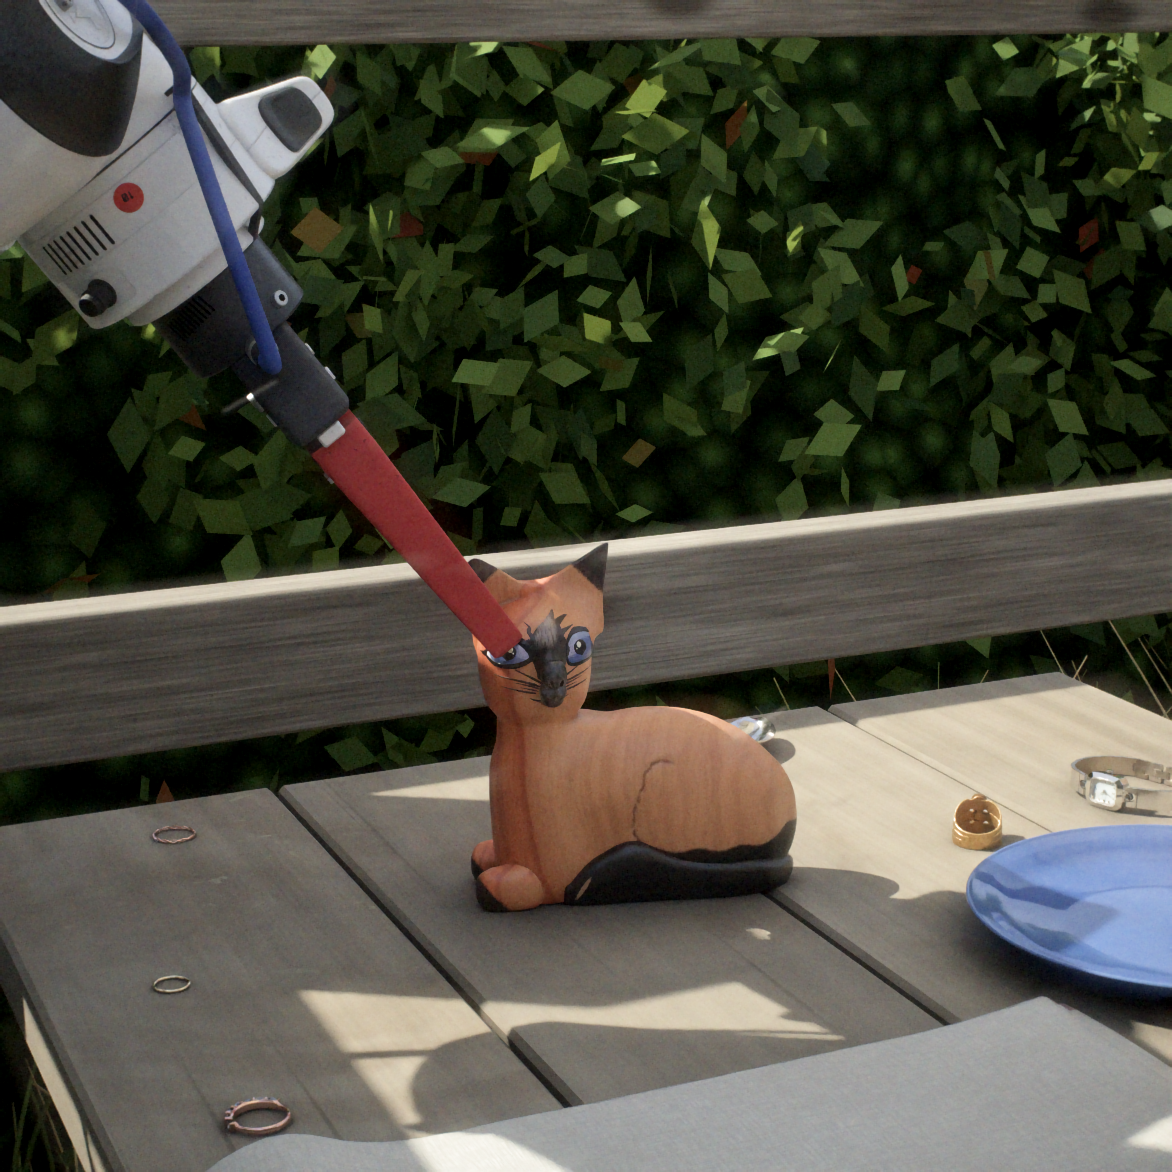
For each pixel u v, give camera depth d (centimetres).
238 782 207.3
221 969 87.2
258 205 81.6
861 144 234.2
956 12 136.3
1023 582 147.6
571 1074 78.2
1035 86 226.3
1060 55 227.9
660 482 231.6
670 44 213.5
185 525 195.4
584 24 126.9
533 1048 80.2
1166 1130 71.9
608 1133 72.7
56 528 192.8
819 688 233.5
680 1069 78.5
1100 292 259.7
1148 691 253.8
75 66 69.8
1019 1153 71.1
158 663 125.1
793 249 211.7
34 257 81.8
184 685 126.0
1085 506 148.3
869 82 233.1
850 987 85.0
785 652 141.4
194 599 125.5
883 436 238.2
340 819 103.5
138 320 83.1
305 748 213.5
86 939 90.2
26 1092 191.4
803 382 236.5
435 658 131.8
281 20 120.0
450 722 207.5
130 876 96.8
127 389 197.6
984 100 247.8
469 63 199.3
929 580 144.6
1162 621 256.7
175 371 200.8
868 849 98.9
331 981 86.0
